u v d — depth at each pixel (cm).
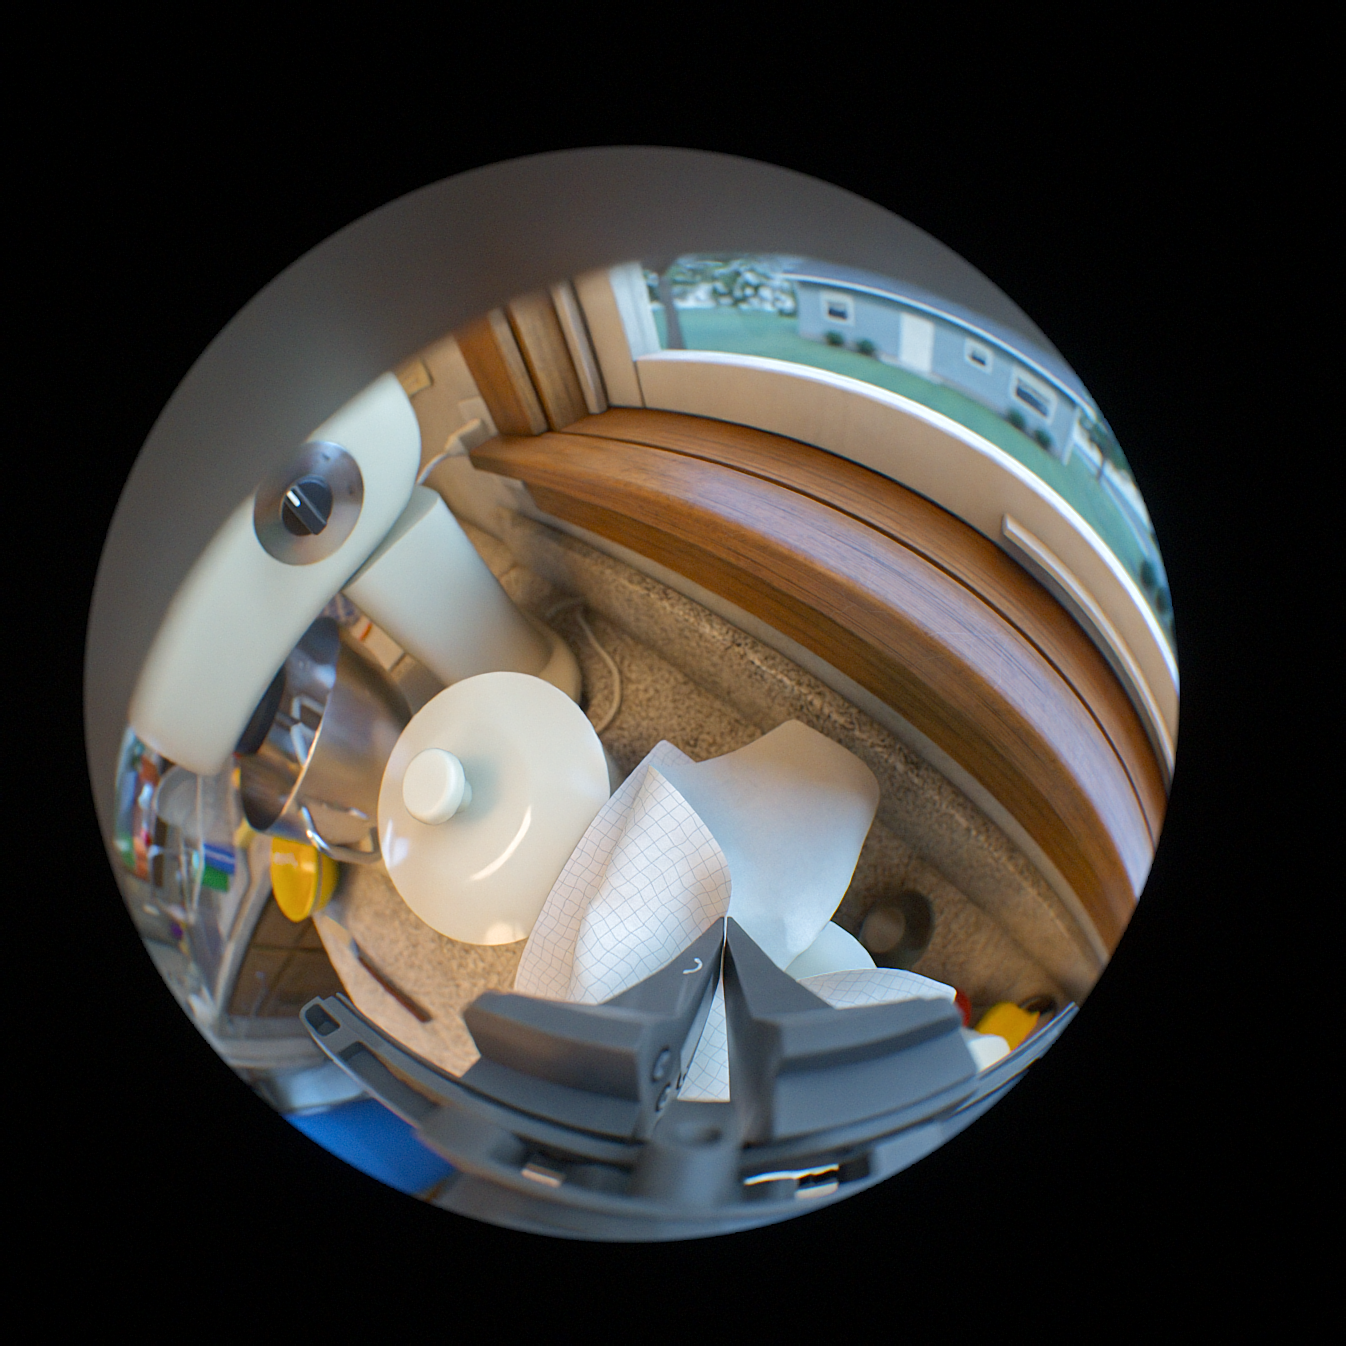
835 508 12.0
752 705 28.5
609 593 33.2
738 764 17.2
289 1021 48.9
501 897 12.5
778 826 13.3
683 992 5.5
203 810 34.1
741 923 10.4
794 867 11.4
